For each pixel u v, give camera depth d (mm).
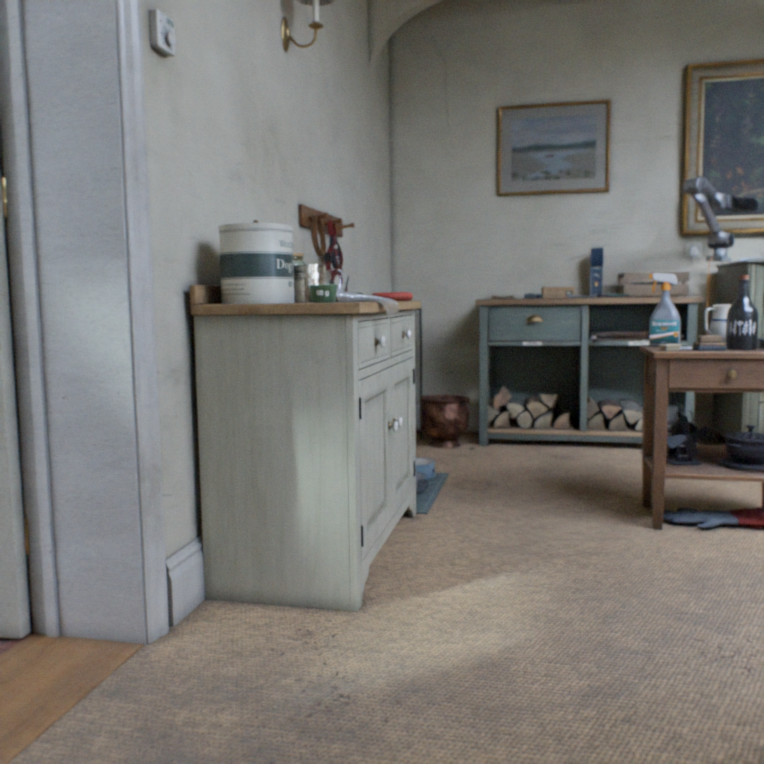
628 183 4195
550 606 1958
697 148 4069
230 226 1926
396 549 2421
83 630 1800
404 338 2536
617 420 3971
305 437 1920
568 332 3940
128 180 1663
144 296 1722
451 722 1428
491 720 1433
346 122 3489
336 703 1500
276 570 1978
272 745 1361
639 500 2964
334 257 3093
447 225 4440
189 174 1963
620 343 3882
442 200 4431
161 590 1804
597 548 2405
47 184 1693
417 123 4414
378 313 2144
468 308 4466
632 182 4190
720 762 1294
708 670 1612
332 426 1901
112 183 1658
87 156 1664
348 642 1768
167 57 1843
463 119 4354
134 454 1718
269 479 1955
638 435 3914
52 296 1721
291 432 1927
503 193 4328
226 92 2183
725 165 4060
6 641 1801
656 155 4148
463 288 4459
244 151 2318
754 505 2872
